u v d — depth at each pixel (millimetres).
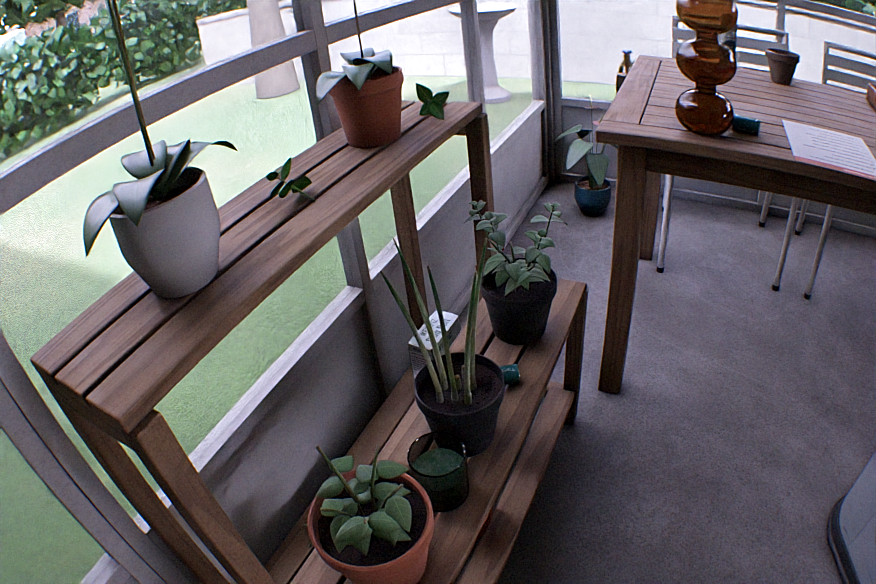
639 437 1312
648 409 1383
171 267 527
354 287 1247
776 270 1812
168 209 496
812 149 904
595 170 2054
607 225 2185
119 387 454
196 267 550
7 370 507
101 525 654
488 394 794
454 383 771
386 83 806
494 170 1926
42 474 559
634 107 1137
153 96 643
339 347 1226
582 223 2216
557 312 1090
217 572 809
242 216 721
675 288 1796
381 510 604
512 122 2080
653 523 1103
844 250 1868
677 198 2332
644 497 1165
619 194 1123
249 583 596
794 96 1226
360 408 1358
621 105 1152
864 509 819
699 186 2270
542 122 2369
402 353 1519
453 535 714
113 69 592
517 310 952
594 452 1296
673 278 1844
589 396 1452
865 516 811
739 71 1445
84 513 625
